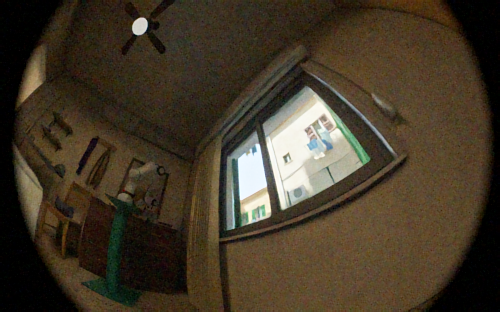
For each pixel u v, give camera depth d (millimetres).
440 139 186
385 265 202
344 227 422
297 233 568
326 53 960
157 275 771
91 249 388
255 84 1377
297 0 1119
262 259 617
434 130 218
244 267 663
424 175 229
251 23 1383
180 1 968
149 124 2278
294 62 1165
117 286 278
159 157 2143
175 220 1720
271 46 1647
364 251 303
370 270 235
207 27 1347
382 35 505
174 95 1996
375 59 549
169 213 1721
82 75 1028
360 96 596
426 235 127
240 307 474
